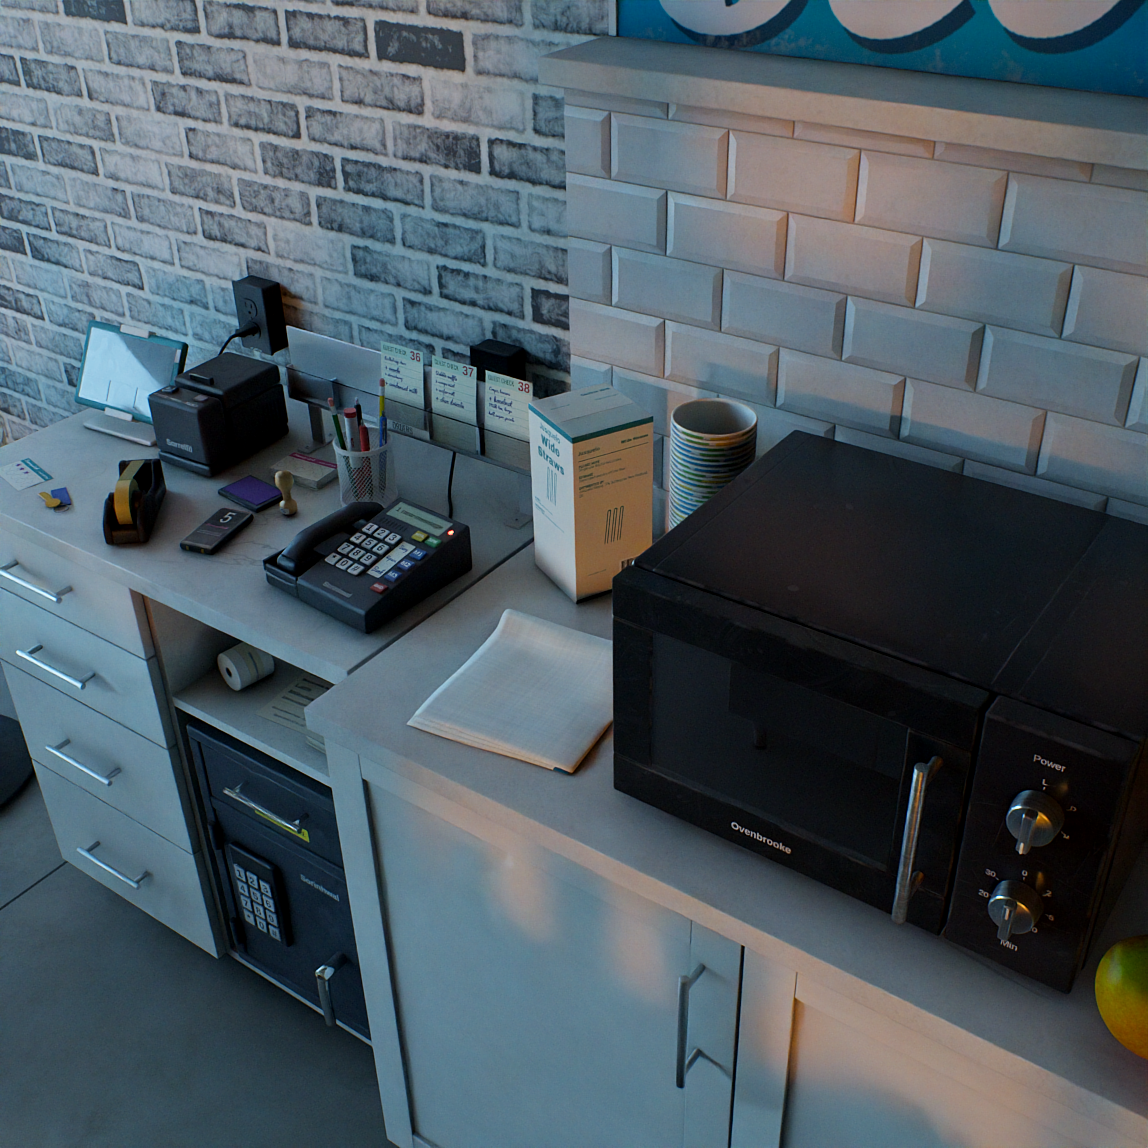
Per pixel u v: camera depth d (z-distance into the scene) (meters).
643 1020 1.418
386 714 1.470
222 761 1.927
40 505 1.915
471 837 1.452
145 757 2.032
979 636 1.109
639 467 1.591
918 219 1.354
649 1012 1.405
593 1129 1.585
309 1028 2.227
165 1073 2.158
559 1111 1.613
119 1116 2.093
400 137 1.870
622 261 1.595
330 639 1.618
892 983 1.143
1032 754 1.019
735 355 1.561
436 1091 1.783
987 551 1.221
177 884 2.179
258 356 2.283
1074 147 1.214
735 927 1.214
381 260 2.003
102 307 2.491
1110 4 1.267
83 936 2.408
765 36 1.484
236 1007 2.267
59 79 2.258
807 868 1.224
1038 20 1.311
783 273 1.478
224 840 2.041
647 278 1.585
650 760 1.285
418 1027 1.729
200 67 2.043
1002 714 1.025
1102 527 1.253
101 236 2.391
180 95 2.098
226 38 1.982
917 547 1.229
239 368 2.009
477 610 1.638
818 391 1.517
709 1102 1.404
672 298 1.577
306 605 1.681
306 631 1.633
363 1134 2.057
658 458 1.704
